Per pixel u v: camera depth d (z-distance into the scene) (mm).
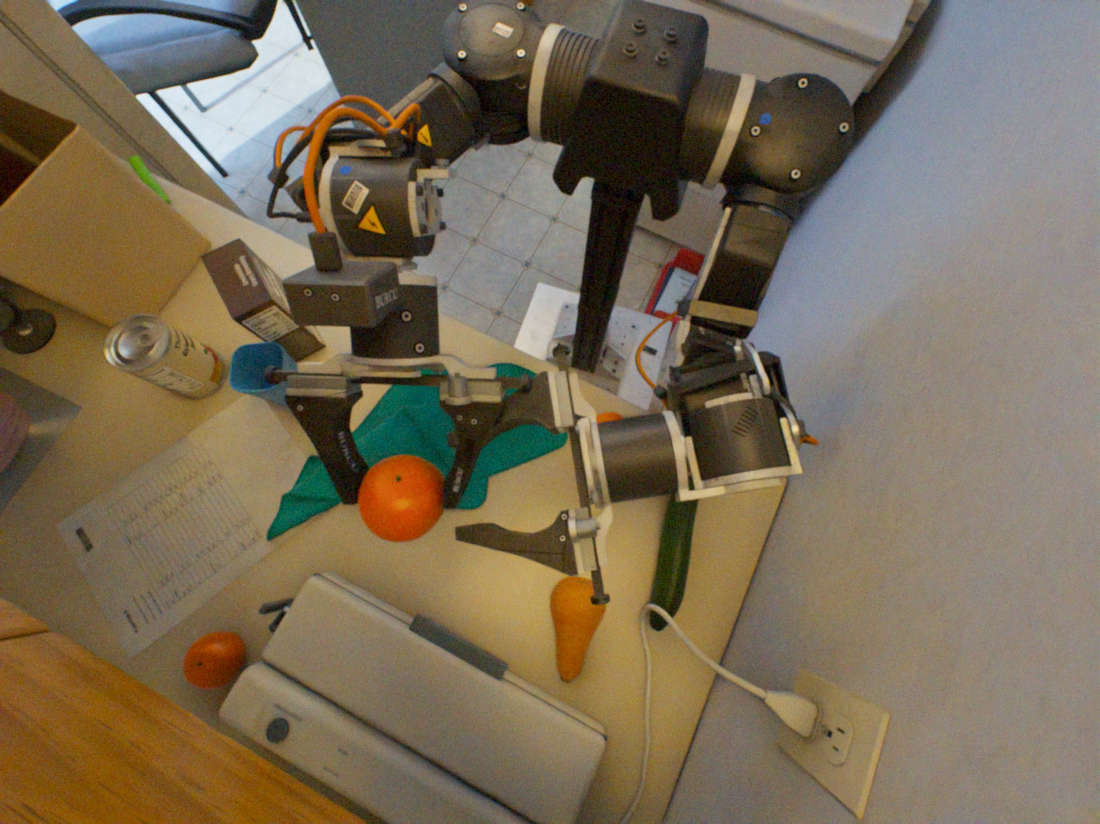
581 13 2110
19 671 115
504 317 1701
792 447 295
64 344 673
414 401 659
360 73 1698
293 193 386
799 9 968
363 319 227
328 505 613
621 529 620
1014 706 248
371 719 498
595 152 480
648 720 556
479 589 596
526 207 1829
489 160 1885
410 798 466
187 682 562
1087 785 206
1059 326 335
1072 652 235
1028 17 609
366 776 470
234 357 570
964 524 333
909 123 871
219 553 601
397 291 255
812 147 429
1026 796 225
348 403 312
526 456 641
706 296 495
